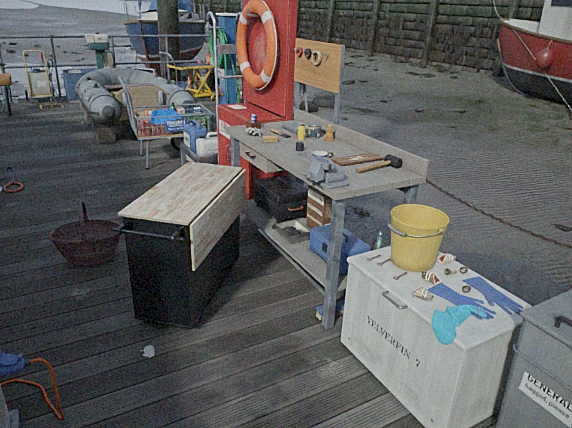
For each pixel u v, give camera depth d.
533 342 1.592
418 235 2.093
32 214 3.852
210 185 2.667
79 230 3.268
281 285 3.008
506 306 1.957
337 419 2.045
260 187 3.365
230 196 2.730
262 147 2.882
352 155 2.793
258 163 3.022
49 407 2.046
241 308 2.768
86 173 4.788
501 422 1.794
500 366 1.935
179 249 2.300
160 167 5.036
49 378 2.203
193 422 2.004
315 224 3.122
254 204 3.555
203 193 2.553
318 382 2.244
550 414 1.588
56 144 5.692
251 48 3.911
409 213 2.319
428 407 1.974
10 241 3.416
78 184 4.502
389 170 2.560
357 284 2.287
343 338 2.493
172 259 2.335
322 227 2.876
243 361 2.358
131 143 5.833
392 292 2.040
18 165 4.950
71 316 2.640
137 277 2.435
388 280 2.121
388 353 2.160
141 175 4.787
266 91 3.809
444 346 1.826
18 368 1.658
